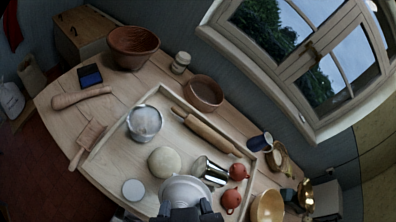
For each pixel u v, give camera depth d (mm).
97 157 337
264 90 733
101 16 672
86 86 420
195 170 458
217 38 649
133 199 325
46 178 499
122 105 494
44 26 419
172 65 713
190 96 661
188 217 112
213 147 603
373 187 473
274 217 519
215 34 673
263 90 736
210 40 641
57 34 507
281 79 757
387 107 270
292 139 862
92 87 447
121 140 412
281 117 793
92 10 651
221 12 637
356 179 733
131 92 545
